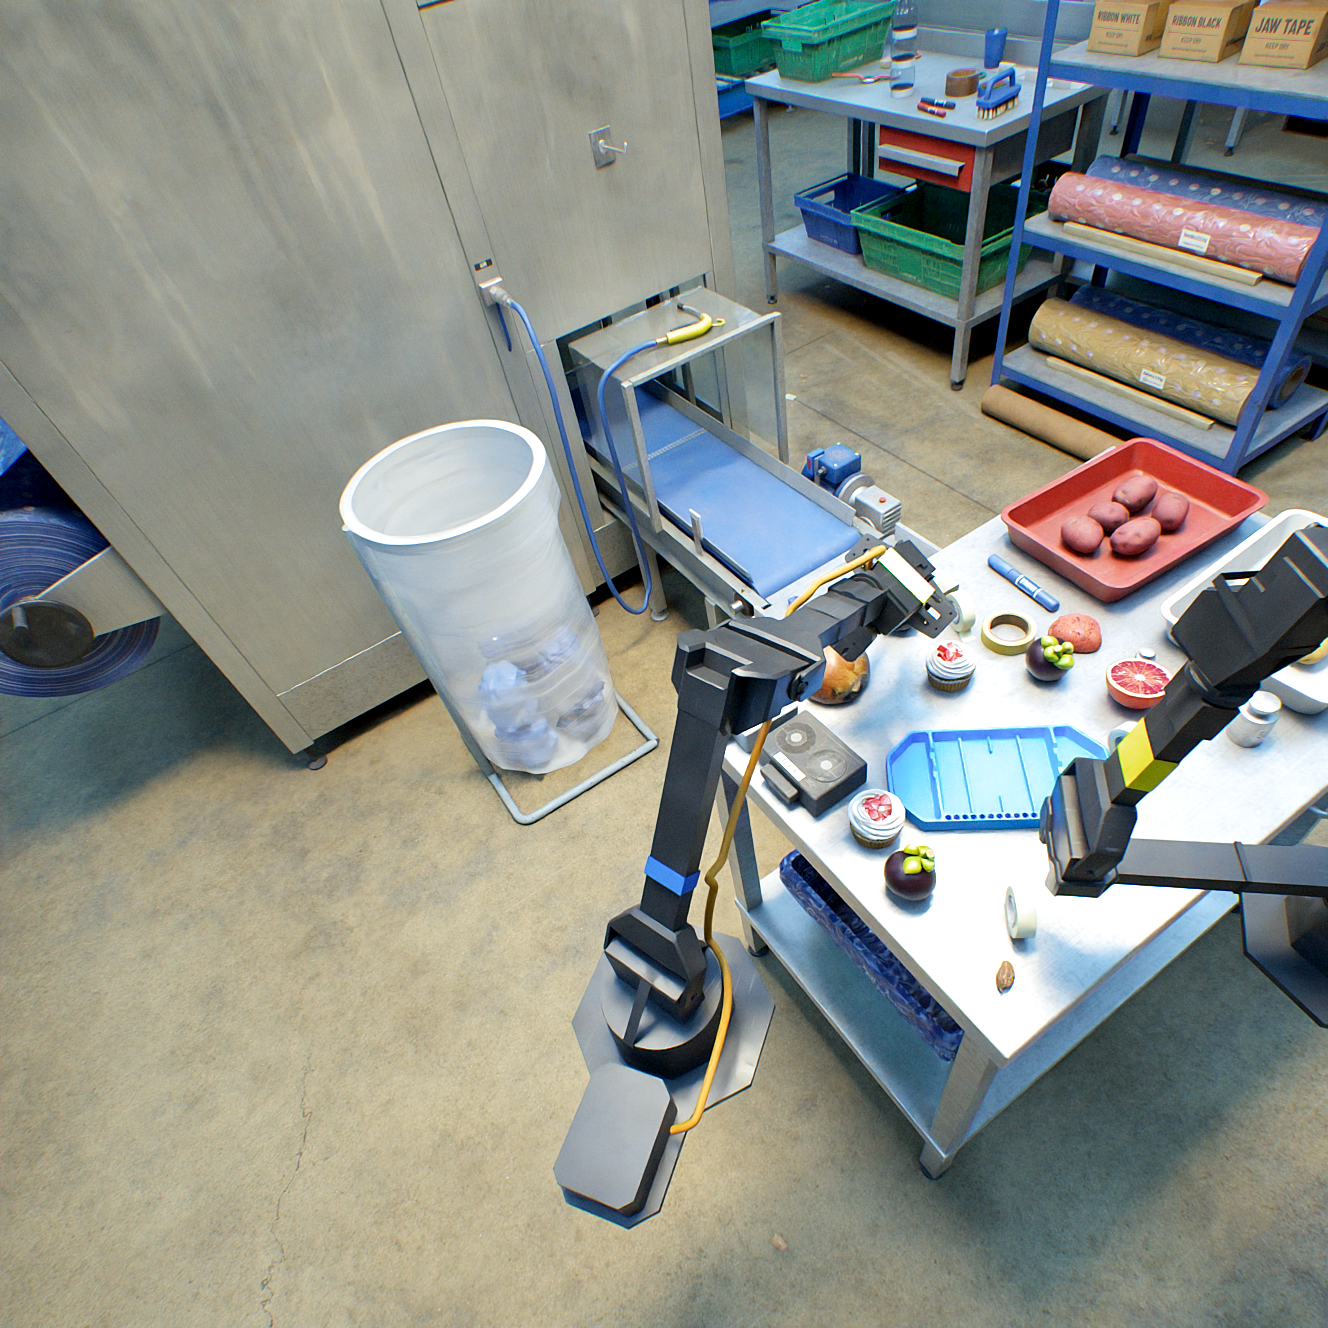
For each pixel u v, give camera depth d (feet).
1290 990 2.554
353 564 6.312
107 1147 5.417
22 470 5.616
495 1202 4.871
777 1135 4.882
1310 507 7.606
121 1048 5.856
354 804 6.988
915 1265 4.383
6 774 7.851
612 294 6.170
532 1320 4.473
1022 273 9.588
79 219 4.288
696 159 5.911
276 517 5.773
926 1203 4.555
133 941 6.423
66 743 8.010
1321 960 2.548
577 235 5.764
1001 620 3.730
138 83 4.109
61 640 5.424
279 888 6.545
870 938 4.779
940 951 2.824
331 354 5.343
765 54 16.826
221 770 7.472
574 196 5.596
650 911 2.373
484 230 5.397
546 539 5.256
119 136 4.185
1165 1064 4.824
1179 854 2.443
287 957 6.133
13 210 4.132
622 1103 2.484
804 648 2.194
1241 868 2.389
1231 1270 4.180
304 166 4.678
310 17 4.317
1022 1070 4.247
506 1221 4.799
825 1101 4.963
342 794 7.079
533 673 6.775
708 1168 4.823
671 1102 2.497
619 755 6.911
